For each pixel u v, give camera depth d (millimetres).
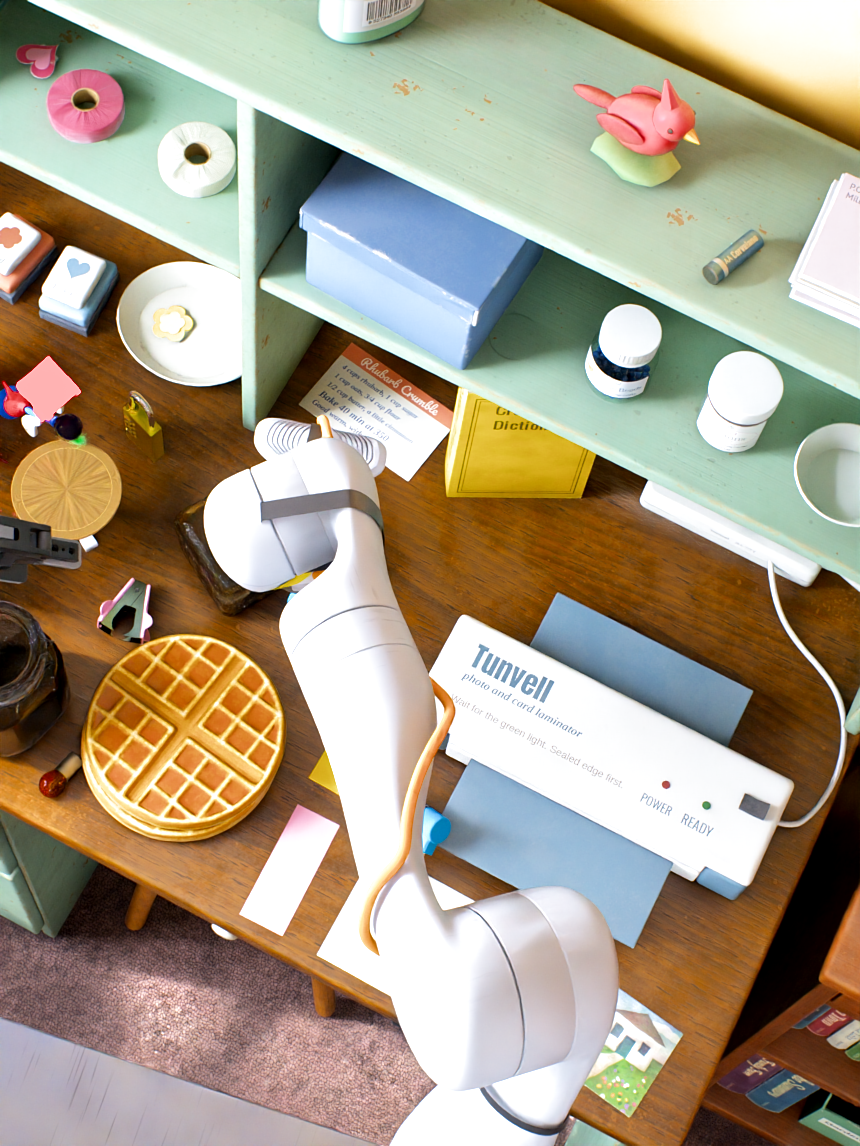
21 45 1697
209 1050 2399
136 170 1656
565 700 1723
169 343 1901
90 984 2419
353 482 1141
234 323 1915
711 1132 2404
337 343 1920
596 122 1387
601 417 1597
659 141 1322
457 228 1529
